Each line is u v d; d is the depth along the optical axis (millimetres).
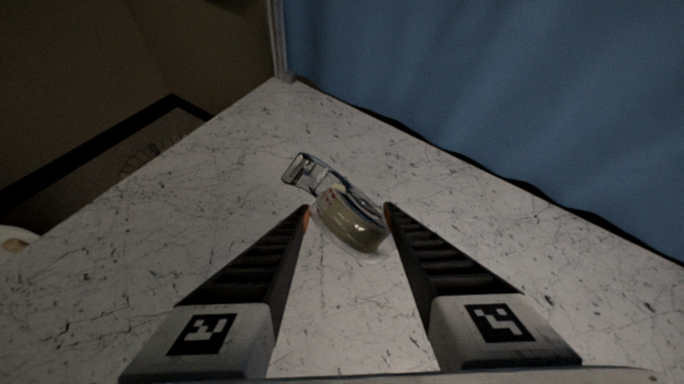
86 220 421
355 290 418
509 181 936
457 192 561
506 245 504
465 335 69
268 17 571
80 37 1192
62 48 1157
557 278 480
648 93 395
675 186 465
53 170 1336
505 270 474
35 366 316
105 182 1401
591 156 492
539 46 416
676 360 426
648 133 419
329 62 617
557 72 422
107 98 1401
